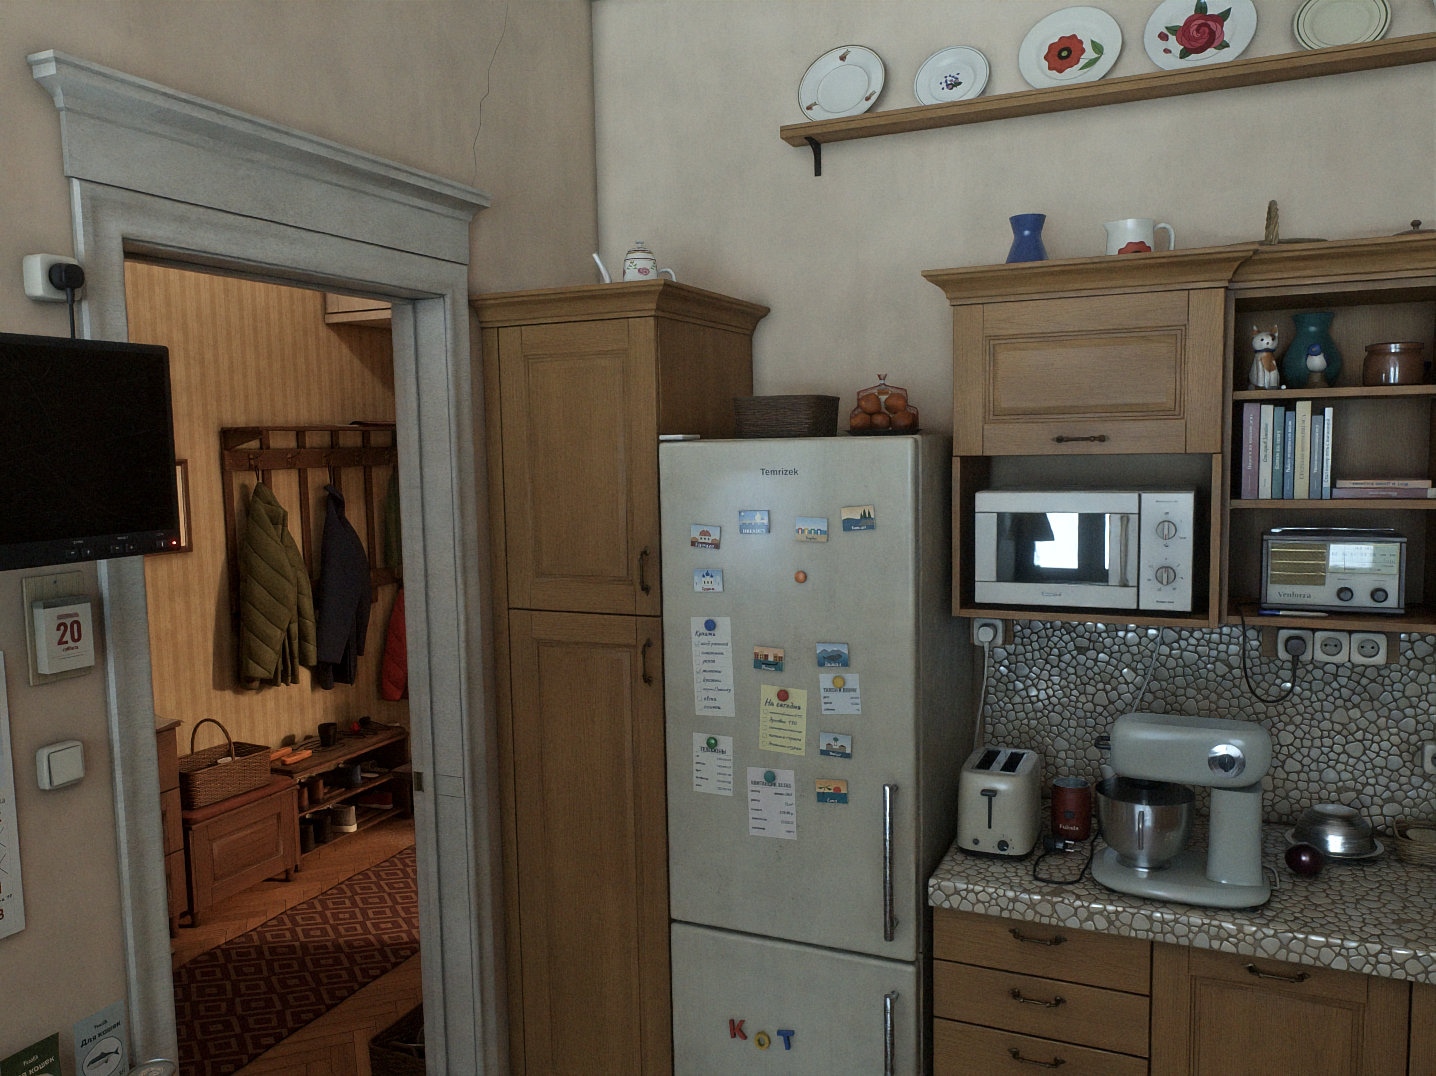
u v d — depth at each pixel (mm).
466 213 2664
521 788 2843
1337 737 2588
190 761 4517
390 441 5769
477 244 2743
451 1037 2824
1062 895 2271
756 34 3021
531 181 2953
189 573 4649
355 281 2356
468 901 2762
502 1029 2911
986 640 2555
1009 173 2783
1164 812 2234
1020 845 2445
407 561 2739
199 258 2031
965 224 2840
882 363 2962
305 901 4489
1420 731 2519
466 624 2710
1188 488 2455
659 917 2708
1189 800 2339
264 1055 3368
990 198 2808
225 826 4374
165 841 4100
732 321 2949
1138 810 2245
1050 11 2709
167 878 4117
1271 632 2408
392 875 4748
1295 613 2338
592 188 3242
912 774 2359
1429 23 2397
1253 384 2389
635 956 2752
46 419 1529
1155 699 2747
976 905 2339
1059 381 2399
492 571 2817
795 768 2467
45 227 1731
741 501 2461
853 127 2830
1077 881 2330
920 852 2433
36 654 1726
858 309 2976
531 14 2937
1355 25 2433
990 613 2507
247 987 3787
